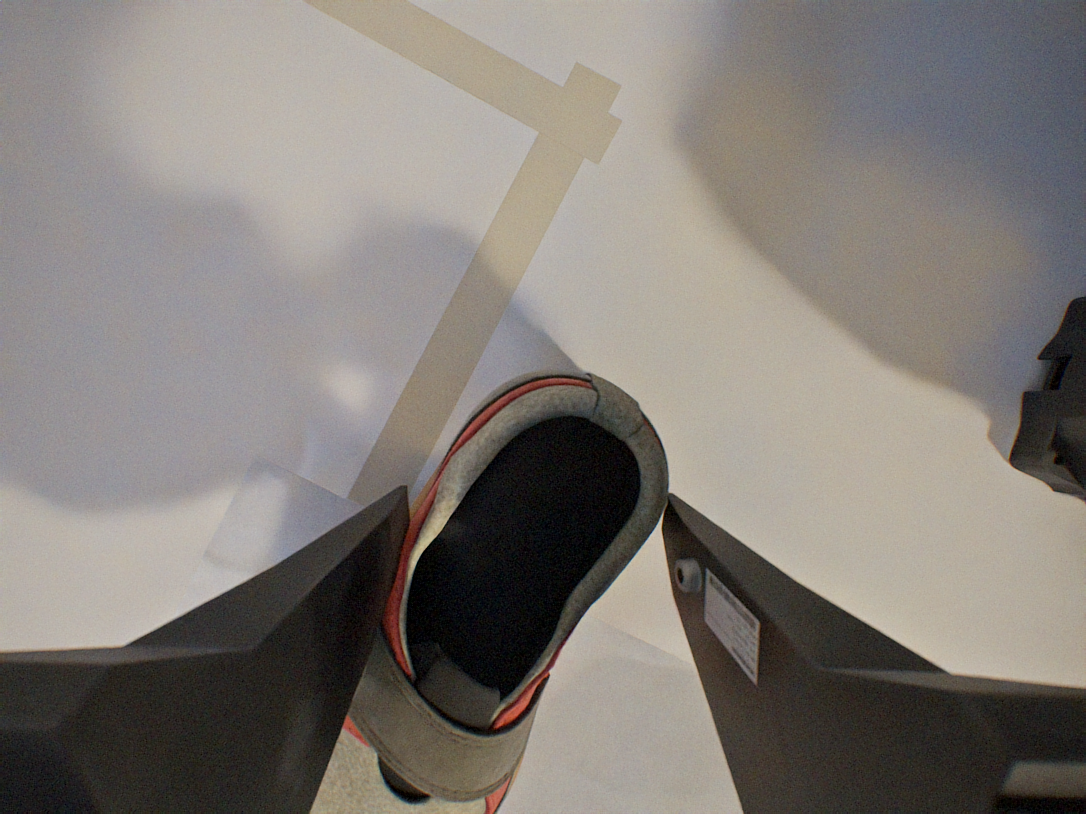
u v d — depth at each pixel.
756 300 0.155
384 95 0.153
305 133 0.152
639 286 0.154
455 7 0.155
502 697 0.139
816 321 0.155
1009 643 0.154
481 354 0.151
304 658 0.081
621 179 0.155
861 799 0.060
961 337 0.157
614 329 0.153
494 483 0.142
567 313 0.153
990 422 0.156
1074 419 0.142
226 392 0.148
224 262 0.149
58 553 0.145
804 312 0.155
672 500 0.118
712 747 0.149
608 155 0.155
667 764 0.148
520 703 0.105
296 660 0.079
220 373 0.148
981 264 0.158
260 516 0.147
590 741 0.148
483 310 0.152
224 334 0.149
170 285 0.149
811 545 0.153
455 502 0.117
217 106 0.151
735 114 0.157
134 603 0.145
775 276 0.155
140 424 0.147
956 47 0.160
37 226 0.148
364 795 0.111
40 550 0.144
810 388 0.154
